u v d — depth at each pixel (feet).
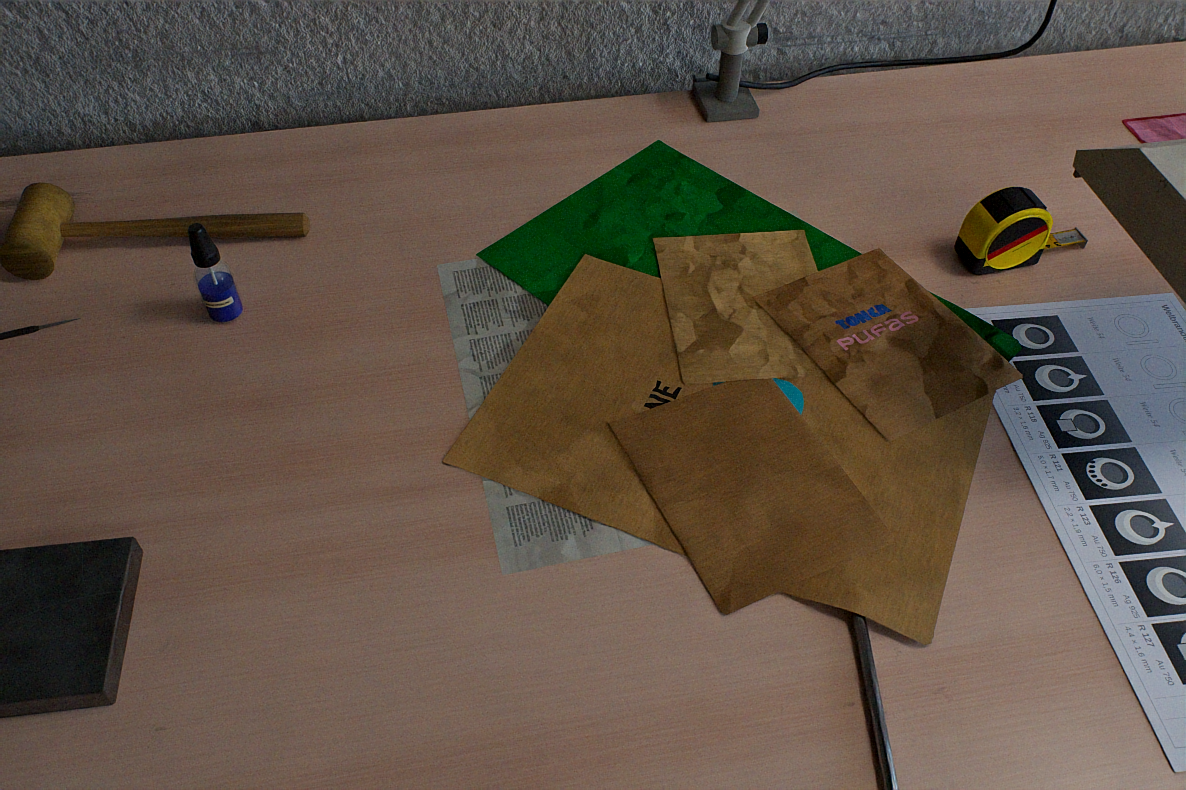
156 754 2.123
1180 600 2.375
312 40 3.583
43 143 3.689
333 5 3.502
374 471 2.610
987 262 3.064
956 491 2.574
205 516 2.516
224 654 2.273
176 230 3.131
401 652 2.279
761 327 2.944
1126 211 2.351
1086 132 3.616
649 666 2.261
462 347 2.900
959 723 2.179
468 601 2.365
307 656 2.271
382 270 3.114
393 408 2.750
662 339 2.915
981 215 3.015
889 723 2.178
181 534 2.481
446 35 3.660
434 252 3.170
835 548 2.451
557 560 2.438
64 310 2.990
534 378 2.819
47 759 2.115
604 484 2.582
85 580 2.313
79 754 2.122
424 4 3.559
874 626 2.329
